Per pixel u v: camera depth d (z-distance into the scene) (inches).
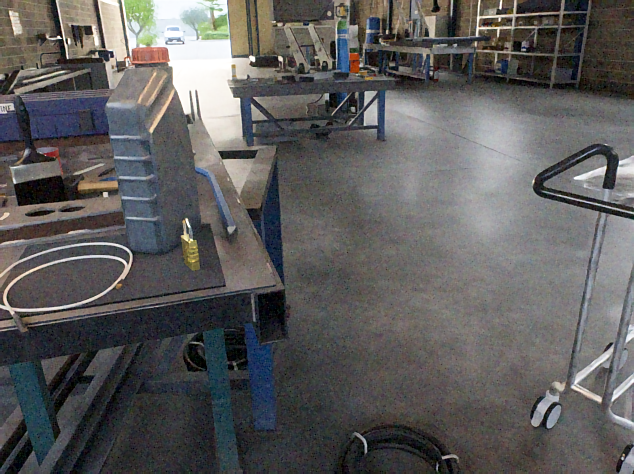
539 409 69.74
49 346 29.44
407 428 67.90
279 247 95.23
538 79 458.82
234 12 1072.17
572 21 431.56
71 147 74.28
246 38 1095.47
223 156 88.57
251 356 66.70
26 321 28.87
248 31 1090.92
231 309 31.93
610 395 59.22
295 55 249.17
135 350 73.06
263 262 35.40
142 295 31.08
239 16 1076.93
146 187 34.51
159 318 30.76
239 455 67.36
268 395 69.13
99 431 59.73
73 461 54.09
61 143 74.00
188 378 69.12
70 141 74.29
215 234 40.58
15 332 28.59
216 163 62.69
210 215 44.84
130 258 35.96
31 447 57.45
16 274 34.34
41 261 36.23
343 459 63.62
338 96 332.86
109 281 32.98
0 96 76.37
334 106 343.41
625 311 55.21
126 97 32.92
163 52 34.95
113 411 62.86
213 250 37.23
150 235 35.85
